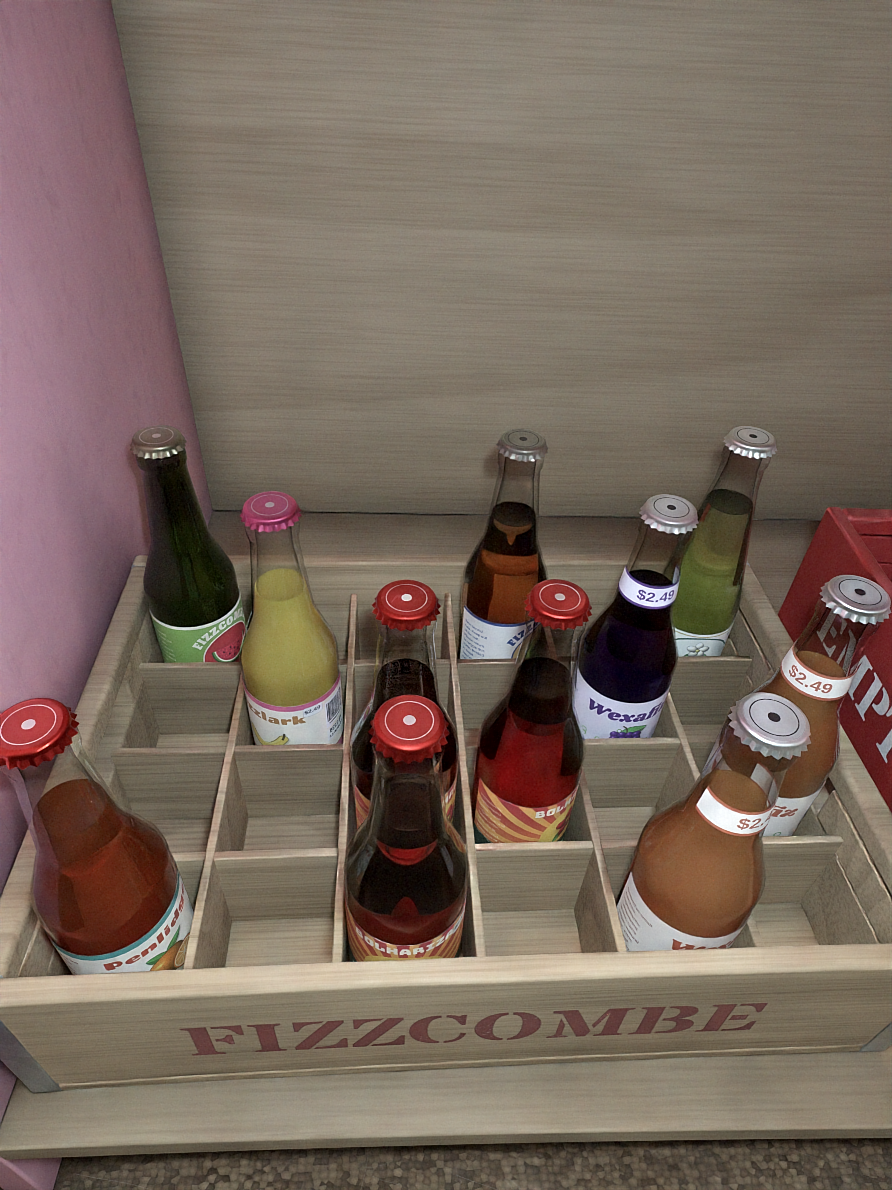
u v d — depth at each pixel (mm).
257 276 648
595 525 812
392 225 624
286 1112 403
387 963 350
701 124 584
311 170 596
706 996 371
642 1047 414
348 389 718
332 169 596
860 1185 477
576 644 638
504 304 669
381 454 766
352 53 548
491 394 726
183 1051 380
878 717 536
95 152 500
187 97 563
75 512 472
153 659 554
